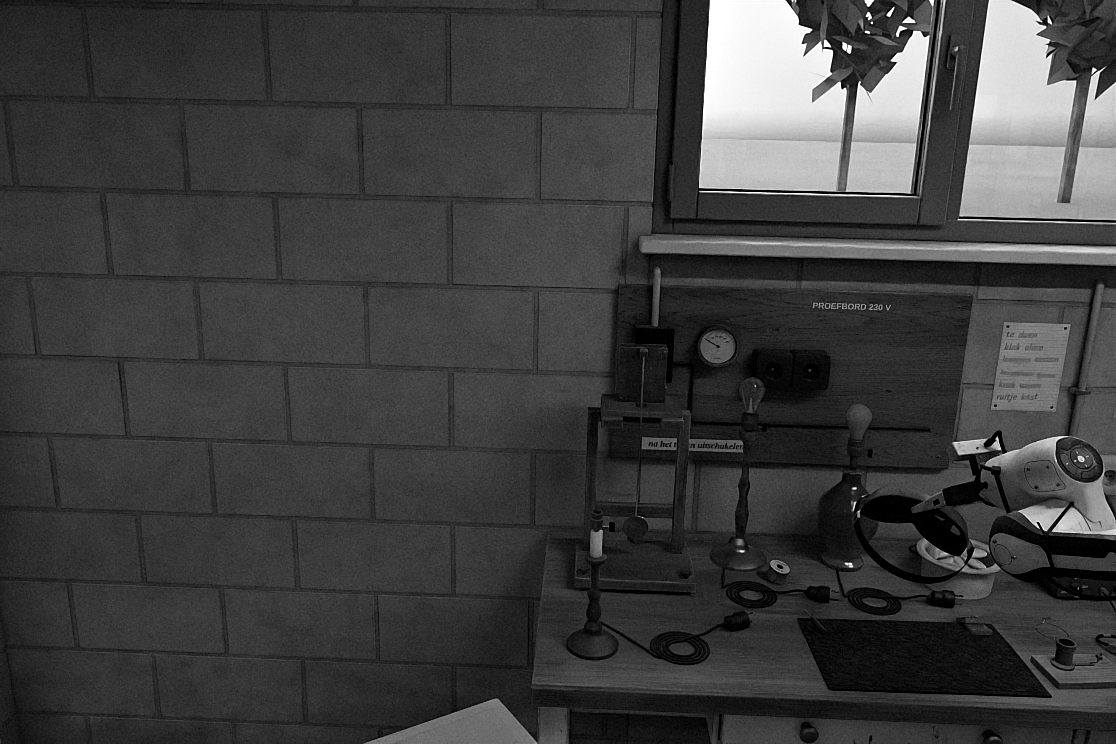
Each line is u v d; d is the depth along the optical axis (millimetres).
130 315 2153
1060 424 2137
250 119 2024
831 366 2097
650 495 2223
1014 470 1362
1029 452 1339
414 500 2251
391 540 2281
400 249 2088
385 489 2247
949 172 2017
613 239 2062
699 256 2065
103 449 2246
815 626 1829
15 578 2354
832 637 1790
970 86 1989
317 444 2224
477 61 1972
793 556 2135
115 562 2328
